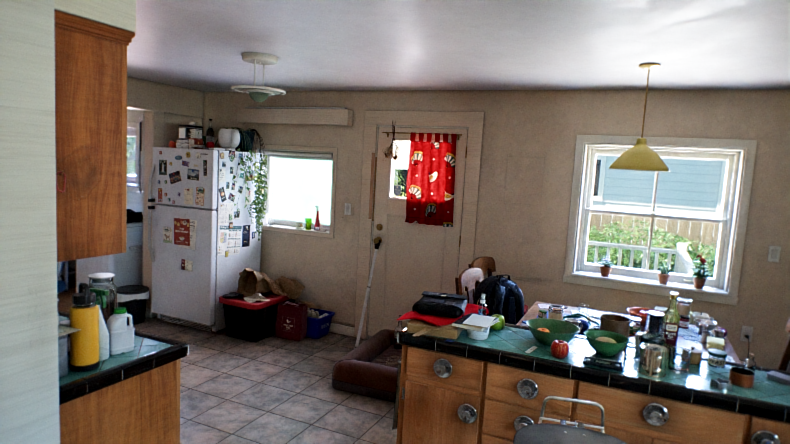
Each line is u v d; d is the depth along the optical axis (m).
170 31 2.993
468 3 2.184
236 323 4.931
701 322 3.416
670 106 3.943
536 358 2.214
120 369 1.872
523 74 3.688
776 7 1.999
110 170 1.782
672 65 3.115
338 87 4.862
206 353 4.542
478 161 4.560
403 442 2.508
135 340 2.166
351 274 5.181
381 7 2.311
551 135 4.311
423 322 2.483
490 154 4.529
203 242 4.903
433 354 2.410
